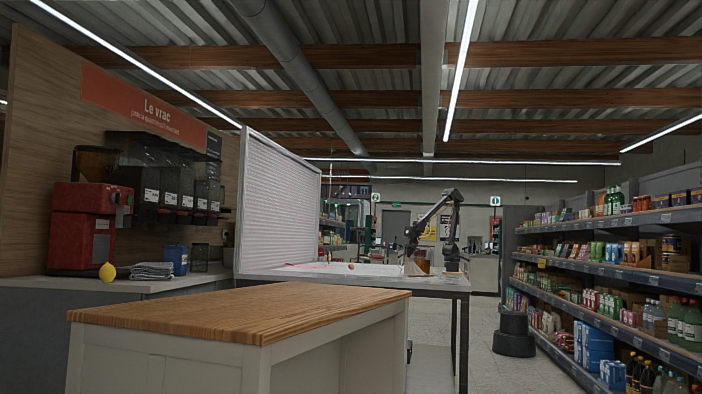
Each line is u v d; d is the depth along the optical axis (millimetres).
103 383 1357
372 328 2310
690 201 2983
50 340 2148
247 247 3016
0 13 6581
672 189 3990
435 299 9854
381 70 8327
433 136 9765
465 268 12404
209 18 6520
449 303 9315
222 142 4490
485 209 16067
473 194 16153
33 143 2372
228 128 11714
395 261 11124
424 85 6590
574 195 15725
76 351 1395
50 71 2465
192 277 2556
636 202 3696
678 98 8374
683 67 7506
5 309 2187
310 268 3454
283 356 1283
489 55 6710
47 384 2136
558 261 5330
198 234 4074
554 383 4230
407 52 6868
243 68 7294
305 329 1354
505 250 8258
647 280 3218
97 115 2808
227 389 1210
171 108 3593
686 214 2856
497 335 5275
